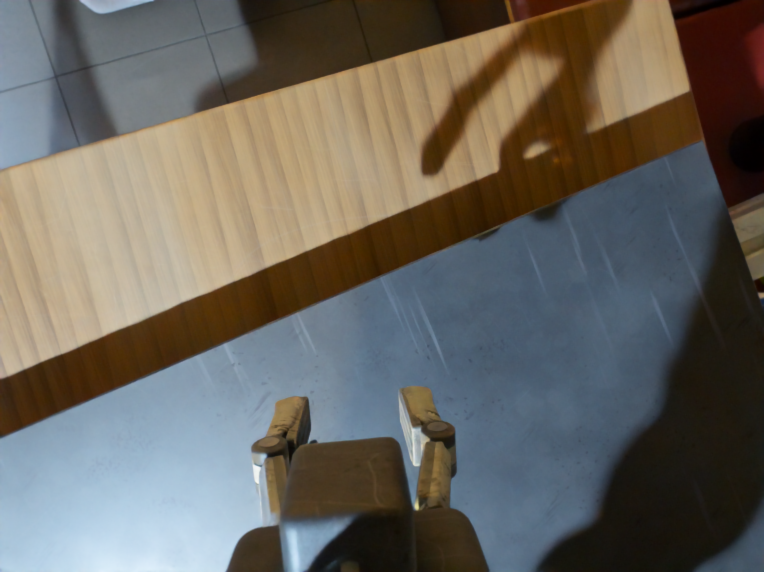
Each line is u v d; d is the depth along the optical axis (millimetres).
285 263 330
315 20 1021
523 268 295
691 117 346
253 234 328
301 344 287
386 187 333
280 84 1022
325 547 85
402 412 202
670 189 299
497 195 339
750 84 650
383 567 87
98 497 283
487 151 337
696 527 312
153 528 286
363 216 333
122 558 285
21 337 320
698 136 347
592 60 339
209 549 289
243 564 103
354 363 290
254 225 327
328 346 288
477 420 297
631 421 305
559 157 341
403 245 336
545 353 299
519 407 299
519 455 300
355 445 105
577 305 299
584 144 342
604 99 341
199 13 1003
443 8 999
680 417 307
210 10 1004
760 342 309
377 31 1031
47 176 316
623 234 299
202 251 326
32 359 321
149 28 997
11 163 989
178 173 322
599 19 338
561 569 306
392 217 334
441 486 143
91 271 321
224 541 289
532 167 340
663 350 304
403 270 290
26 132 989
